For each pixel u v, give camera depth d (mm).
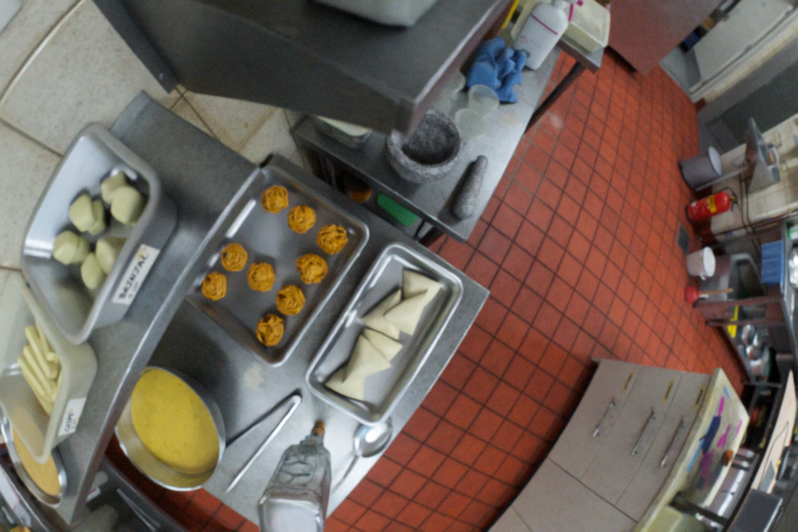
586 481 843
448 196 613
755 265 974
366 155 628
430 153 606
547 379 1345
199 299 557
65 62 167
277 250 594
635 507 534
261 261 590
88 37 172
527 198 1513
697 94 1649
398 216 1045
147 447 465
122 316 240
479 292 579
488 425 1311
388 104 148
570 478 936
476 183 581
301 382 550
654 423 714
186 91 342
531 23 558
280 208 583
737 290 1092
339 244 560
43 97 166
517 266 1450
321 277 554
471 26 151
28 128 166
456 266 1452
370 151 630
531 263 1452
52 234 227
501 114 650
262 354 529
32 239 204
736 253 1183
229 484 507
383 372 553
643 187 1539
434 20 151
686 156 1604
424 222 1046
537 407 1320
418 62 145
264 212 607
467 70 673
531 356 1369
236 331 544
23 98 145
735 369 1253
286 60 160
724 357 1289
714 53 1260
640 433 752
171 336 564
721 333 1330
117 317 231
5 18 80
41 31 123
